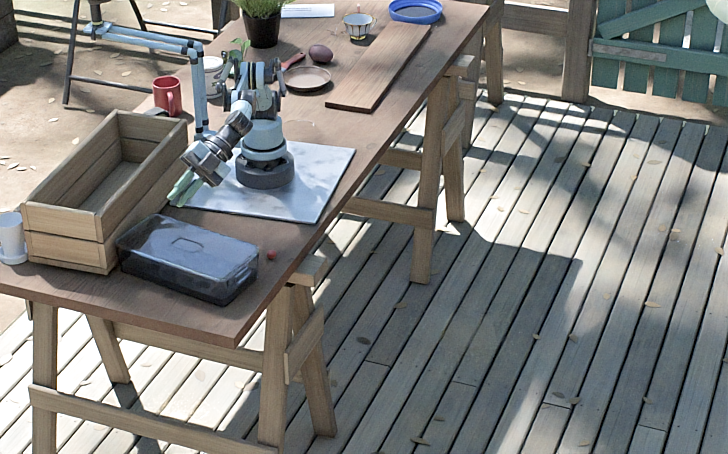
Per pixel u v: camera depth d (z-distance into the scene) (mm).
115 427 3586
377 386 4049
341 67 4150
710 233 4747
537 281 4507
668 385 4033
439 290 4469
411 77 4085
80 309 3118
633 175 5089
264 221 3392
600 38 5433
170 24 6037
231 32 4384
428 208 4406
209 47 4287
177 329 3031
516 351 4183
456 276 4538
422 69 4132
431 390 4027
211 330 3004
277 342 3338
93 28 3440
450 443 3829
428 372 4100
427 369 4113
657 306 4372
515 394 4005
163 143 3371
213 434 3463
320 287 4491
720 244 4686
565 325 4294
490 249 4706
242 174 3506
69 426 3907
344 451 3801
